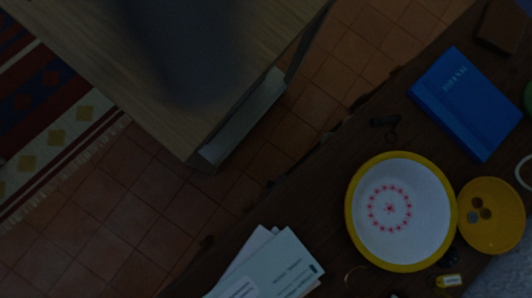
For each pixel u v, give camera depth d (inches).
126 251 48.76
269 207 19.80
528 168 21.84
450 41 22.68
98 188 49.70
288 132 53.83
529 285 17.97
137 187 50.29
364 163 18.89
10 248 47.26
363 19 58.23
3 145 49.14
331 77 55.98
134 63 22.29
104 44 22.29
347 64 56.64
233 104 22.53
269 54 23.32
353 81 56.26
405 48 58.20
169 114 22.01
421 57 22.27
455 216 18.86
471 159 21.53
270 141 53.33
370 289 19.65
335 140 20.81
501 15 22.59
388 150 21.05
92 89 51.68
